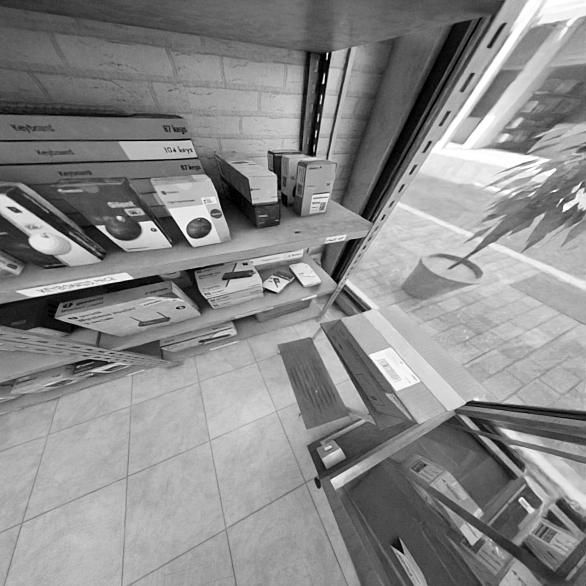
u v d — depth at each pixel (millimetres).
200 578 510
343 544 559
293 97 453
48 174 311
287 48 372
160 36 322
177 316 567
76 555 527
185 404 797
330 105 492
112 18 274
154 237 328
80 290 681
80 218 386
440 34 363
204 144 473
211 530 567
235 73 388
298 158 411
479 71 225
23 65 303
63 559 522
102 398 801
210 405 799
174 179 265
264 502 611
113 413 765
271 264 792
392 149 549
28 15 272
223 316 625
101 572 510
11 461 654
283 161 427
